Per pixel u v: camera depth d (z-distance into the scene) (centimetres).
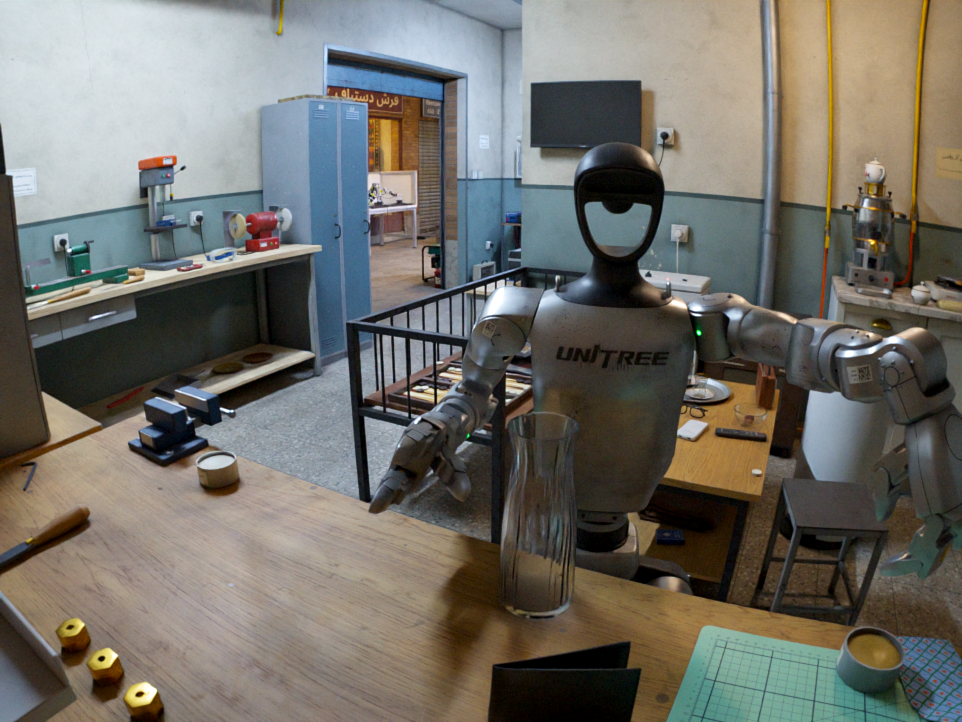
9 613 17.4
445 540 74.2
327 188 389.6
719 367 282.0
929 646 48.7
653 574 87.9
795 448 288.3
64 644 47.9
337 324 421.1
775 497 243.2
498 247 715.7
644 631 57.4
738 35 260.9
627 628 58.1
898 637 50.7
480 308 587.4
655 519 204.4
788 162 268.7
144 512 76.1
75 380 290.3
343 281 419.7
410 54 509.8
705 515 196.2
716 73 272.8
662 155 293.1
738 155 280.2
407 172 1008.0
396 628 58.4
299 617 59.0
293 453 286.8
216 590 61.9
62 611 53.9
